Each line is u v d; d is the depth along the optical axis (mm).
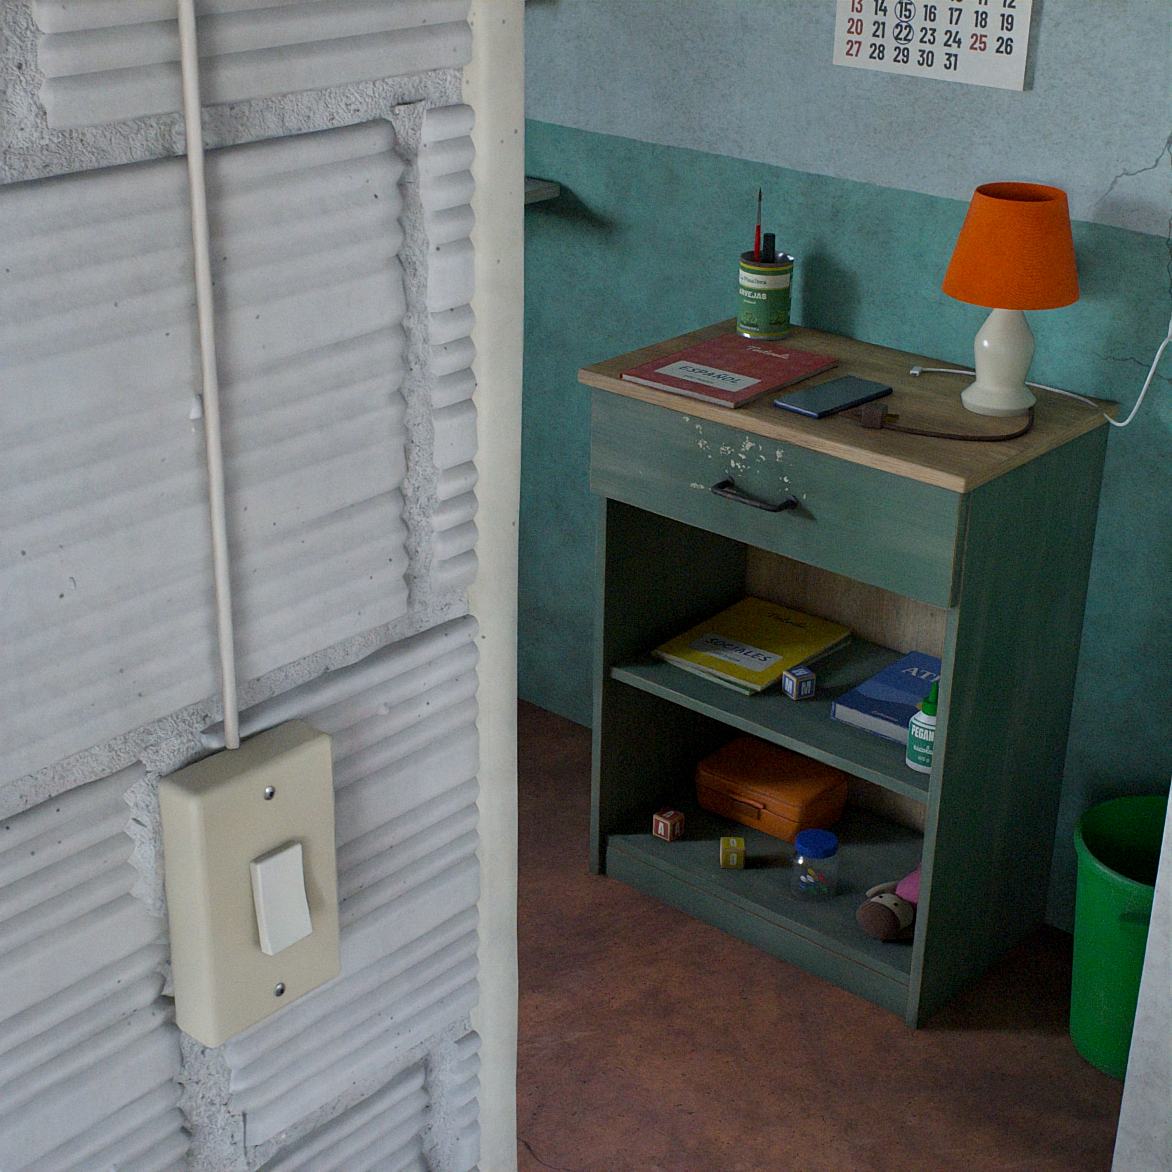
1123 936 2452
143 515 700
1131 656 2653
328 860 789
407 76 746
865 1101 2501
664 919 2868
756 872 2858
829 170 2740
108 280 661
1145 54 2394
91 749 719
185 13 645
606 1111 2472
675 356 2663
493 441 826
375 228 749
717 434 2530
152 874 748
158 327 682
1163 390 2507
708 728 3091
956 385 2602
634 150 2958
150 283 675
